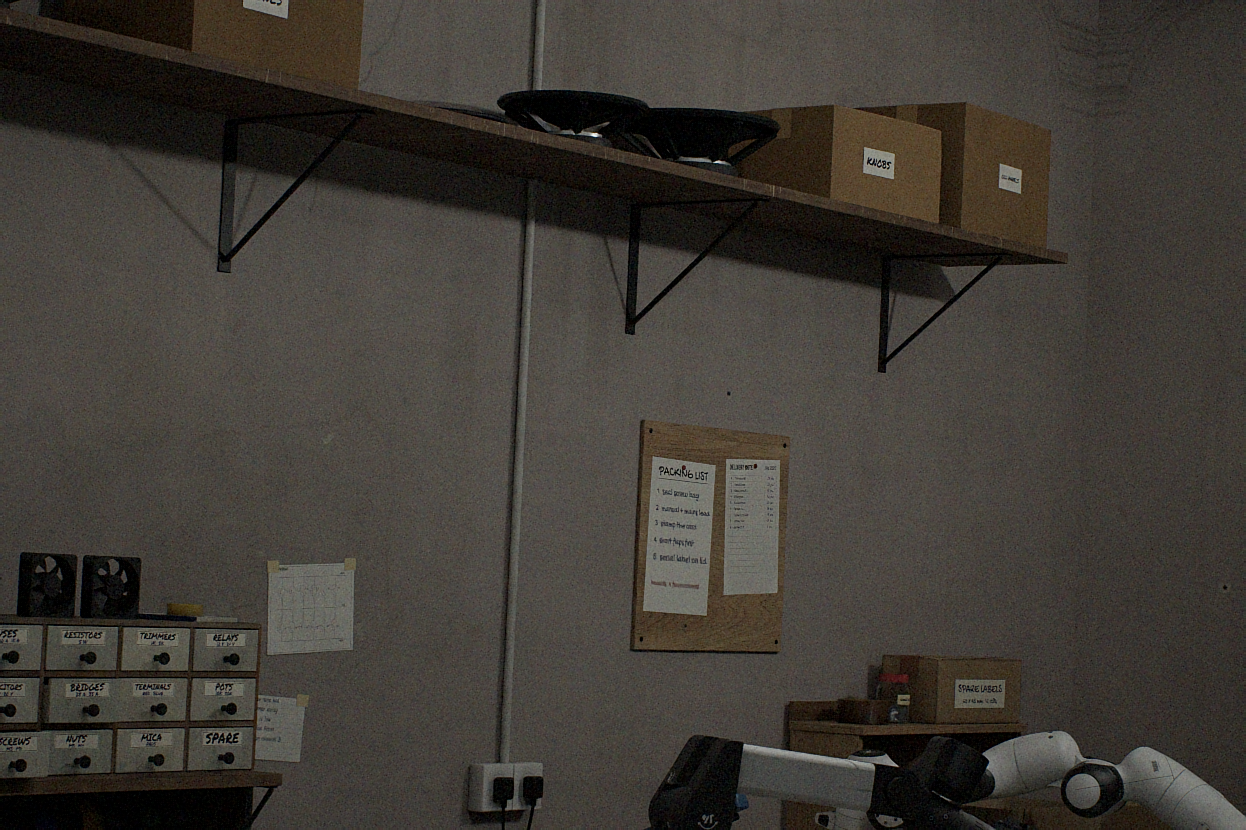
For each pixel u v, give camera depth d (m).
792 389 6.617
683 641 6.285
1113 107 7.659
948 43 7.125
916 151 6.383
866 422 6.853
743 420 6.471
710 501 6.357
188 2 4.708
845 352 6.783
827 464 6.728
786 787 3.487
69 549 4.956
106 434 5.019
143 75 4.797
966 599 7.204
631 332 6.149
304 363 5.394
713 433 6.365
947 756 3.583
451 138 5.338
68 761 4.591
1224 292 7.441
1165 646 7.469
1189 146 7.525
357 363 5.505
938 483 7.101
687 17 6.302
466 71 5.742
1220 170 7.470
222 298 5.231
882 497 6.908
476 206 5.768
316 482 5.421
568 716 5.999
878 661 6.899
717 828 3.426
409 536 5.620
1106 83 7.676
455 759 5.728
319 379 5.425
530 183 5.873
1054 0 7.523
